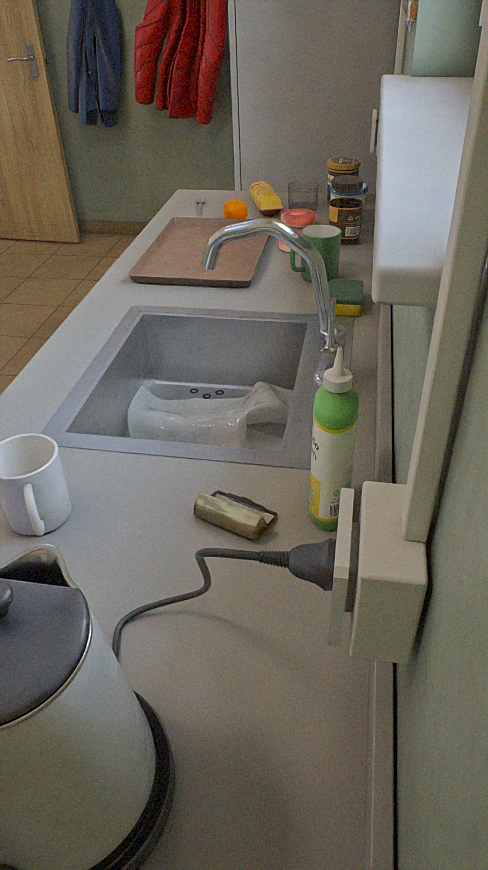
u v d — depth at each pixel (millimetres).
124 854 463
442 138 715
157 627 640
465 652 273
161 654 615
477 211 271
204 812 500
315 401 663
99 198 3913
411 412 599
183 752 539
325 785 514
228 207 1558
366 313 1175
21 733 352
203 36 3157
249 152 1812
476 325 312
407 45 1285
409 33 1239
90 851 432
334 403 646
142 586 682
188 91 3355
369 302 1211
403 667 489
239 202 1565
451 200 539
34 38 3242
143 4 3232
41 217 3864
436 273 427
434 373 323
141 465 843
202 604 661
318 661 605
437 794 306
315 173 1817
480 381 291
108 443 880
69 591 405
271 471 827
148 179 3789
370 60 1621
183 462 846
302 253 867
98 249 3836
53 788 384
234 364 1227
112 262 3667
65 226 3862
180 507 778
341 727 553
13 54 3315
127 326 1154
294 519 757
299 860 471
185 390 1252
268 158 1813
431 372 324
